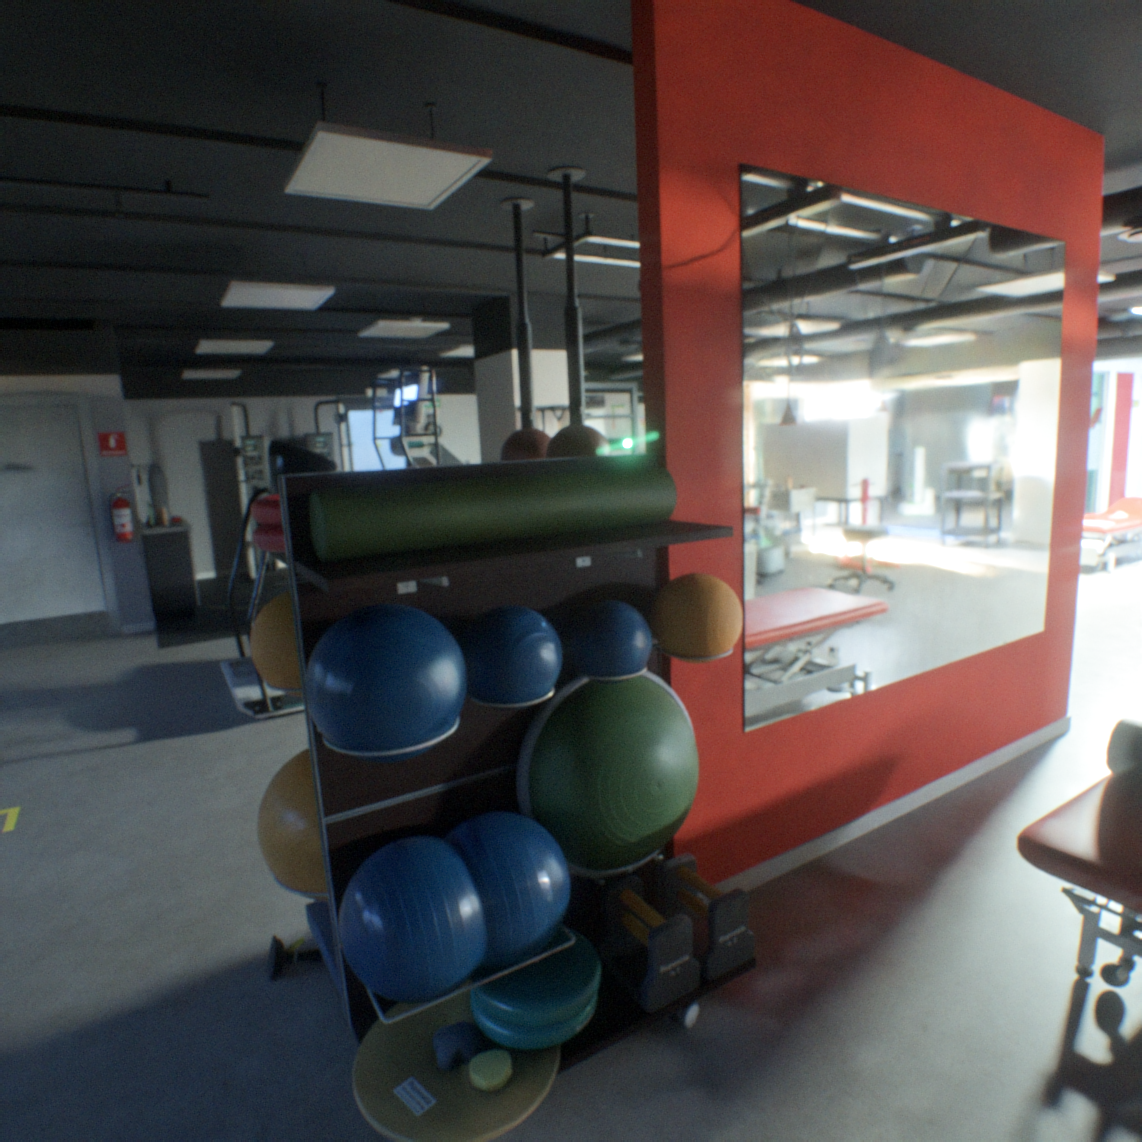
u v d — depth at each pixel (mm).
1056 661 3422
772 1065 1737
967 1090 1626
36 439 5998
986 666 3082
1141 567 7404
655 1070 1743
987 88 2604
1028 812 2824
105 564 6375
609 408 12368
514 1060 1624
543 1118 1625
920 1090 1637
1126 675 4278
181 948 2252
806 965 2073
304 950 2232
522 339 3878
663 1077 1721
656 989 1762
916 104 2406
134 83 2328
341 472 1603
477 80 2474
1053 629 3364
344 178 2599
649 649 1855
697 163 1965
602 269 5388
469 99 2612
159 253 4316
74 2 1870
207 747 3865
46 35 2008
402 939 1459
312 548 1593
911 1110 1588
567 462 1901
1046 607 3300
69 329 6017
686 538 1736
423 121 2773
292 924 2362
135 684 5020
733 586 2234
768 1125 1577
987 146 2643
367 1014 1802
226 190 3366
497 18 2090
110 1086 1732
